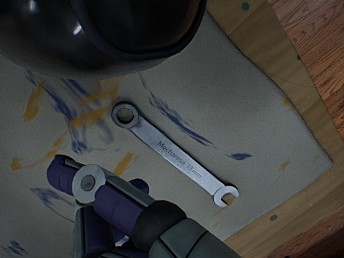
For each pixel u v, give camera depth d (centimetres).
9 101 22.9
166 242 8.6
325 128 27.8
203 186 28.6
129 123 24.4
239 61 23.5
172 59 22.9
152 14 9.8
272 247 35.5
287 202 32.0
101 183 10.7
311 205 32.7
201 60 23.2
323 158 29.4
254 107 25.7
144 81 23.5
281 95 25.4
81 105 23.8
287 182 30.3
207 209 30.8
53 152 25.6
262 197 30.9
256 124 26.6
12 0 7.9
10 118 23.6
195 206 30.4
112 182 10.7
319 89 120.3
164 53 11.5
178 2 10.7
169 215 9.4
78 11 7.6
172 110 25.0
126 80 23.3
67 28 8.1
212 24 21.9
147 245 9.1
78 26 8.2
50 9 7.7
